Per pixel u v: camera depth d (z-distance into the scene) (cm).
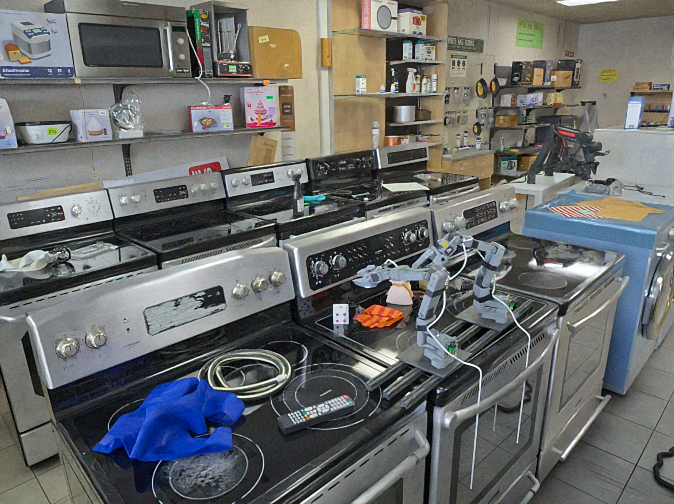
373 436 110.9
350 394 125.0
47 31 263.3
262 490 94.9
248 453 105.0
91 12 277.4
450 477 140.3
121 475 99.3
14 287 201.9
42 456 222.3
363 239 178.9
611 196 314.7
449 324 161.4
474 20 639.1
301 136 465.8
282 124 415.1
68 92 315.2
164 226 294.0
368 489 107.7
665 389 274.1
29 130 271.7
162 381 132.5
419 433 124.6
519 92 772.9
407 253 196.9
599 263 214.3
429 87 543.6
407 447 124.5
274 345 150.5
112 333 122.0
